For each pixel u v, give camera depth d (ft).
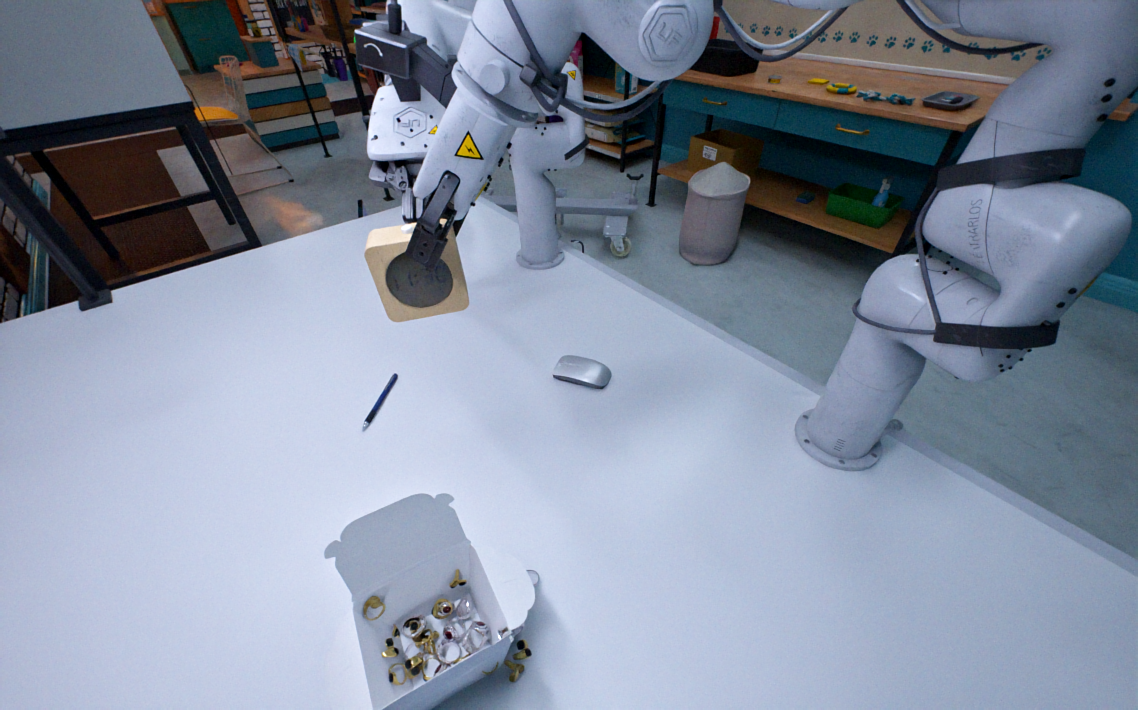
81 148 14.526
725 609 1.840
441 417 2.637
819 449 2.366
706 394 2.722
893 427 2.368
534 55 1.064
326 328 3.295
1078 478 4.900
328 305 3.512
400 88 1.668
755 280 7.925
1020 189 1.430
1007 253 1.447
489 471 2.356
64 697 1.673
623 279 3.704
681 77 8.272
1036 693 1.612
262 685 1.686
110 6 5.556
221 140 14.836
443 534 1.682
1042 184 1.412
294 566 2.013
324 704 1.638
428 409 2.686
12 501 2.292
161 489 2.323
